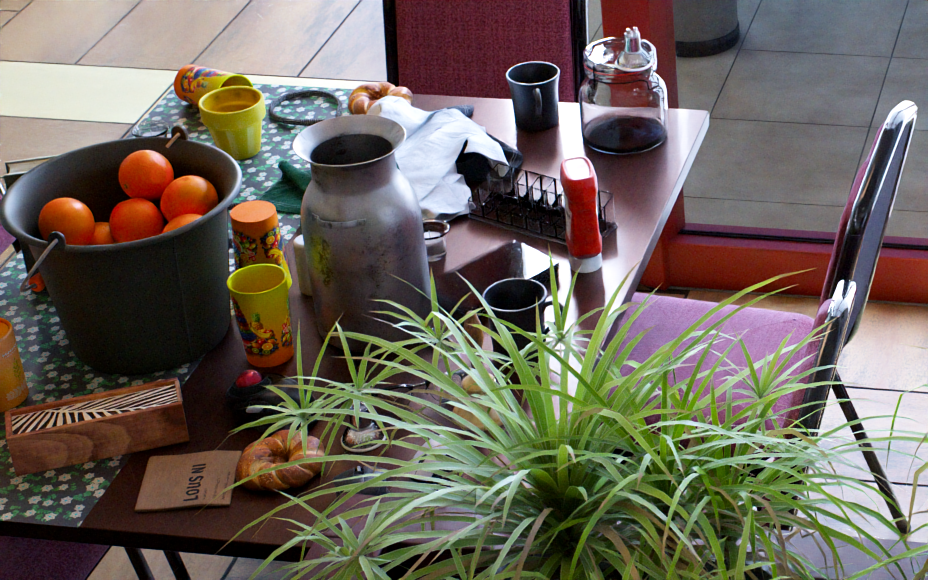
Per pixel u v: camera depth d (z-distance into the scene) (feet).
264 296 9.640
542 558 7.634
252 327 9.725
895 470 13.229
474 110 12.064
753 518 7.125
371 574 6.795
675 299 12.063
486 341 10.009
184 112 12.101
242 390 9.407
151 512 8.929
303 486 9.066
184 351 9.822
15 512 8.941
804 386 7.379
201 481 9.069
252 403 9.376
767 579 7.883
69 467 9.207
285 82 18.073
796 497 8.746
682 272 15.057
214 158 9.998
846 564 7.815
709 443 7.374
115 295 9.503
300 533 7.143
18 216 9.627
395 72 13.561
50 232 9.720
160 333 9.692
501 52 13.384
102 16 19.304
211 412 9.549
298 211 11.075
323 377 9.774
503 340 7.556
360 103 11.942
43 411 9.263
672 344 7.507
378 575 6.941
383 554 7.378
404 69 13.496
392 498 8.393
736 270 14.977
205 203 9.856
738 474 7.473
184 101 12.221
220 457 9.219
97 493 9.044
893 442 13.482
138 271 9.452
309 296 10.381
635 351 11.554
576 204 10.262
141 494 9.008
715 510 7.185
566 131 11.824
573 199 10.241
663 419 7.508
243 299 9.641
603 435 7.346
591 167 10.313
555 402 9.569
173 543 8.819
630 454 11.183
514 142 11.723
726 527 7.554
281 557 8.763
